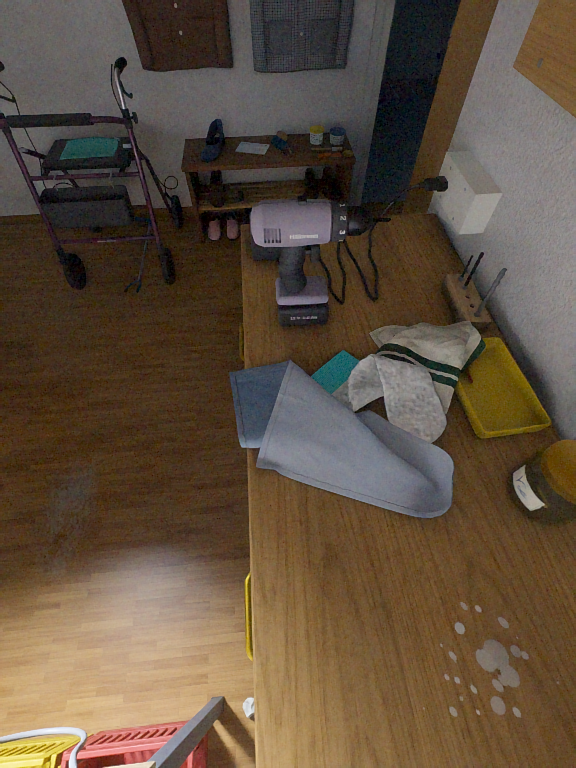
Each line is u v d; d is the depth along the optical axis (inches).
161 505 52.89
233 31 66.12
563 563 16.51
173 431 59.52
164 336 70.98
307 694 14.03
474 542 17.01
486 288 26.26
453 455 19.41
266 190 85.11
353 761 13.03
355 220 18.92
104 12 62.82
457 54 31.85
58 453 57.50
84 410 61.82
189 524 51.39
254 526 17.46
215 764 38.13
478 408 20.87
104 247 86.66
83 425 60.23
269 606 15.64
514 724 13.55
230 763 38.16
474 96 26.06
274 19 63.40
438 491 18.02
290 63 68.31
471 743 13.27
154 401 62.74
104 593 46.77
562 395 20.18
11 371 66.47
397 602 15.69
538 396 21.98
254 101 75.03
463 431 20.20
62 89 70.85
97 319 73.61
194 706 40.65
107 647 43.66
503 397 21.27
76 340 70.53
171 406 62.16
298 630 15.16
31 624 45.00
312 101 75.91
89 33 64.78
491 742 13.29
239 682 41.77
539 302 21.33
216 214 92.38
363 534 17.23
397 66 142.04
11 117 53.02
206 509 52.53
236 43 67.48
